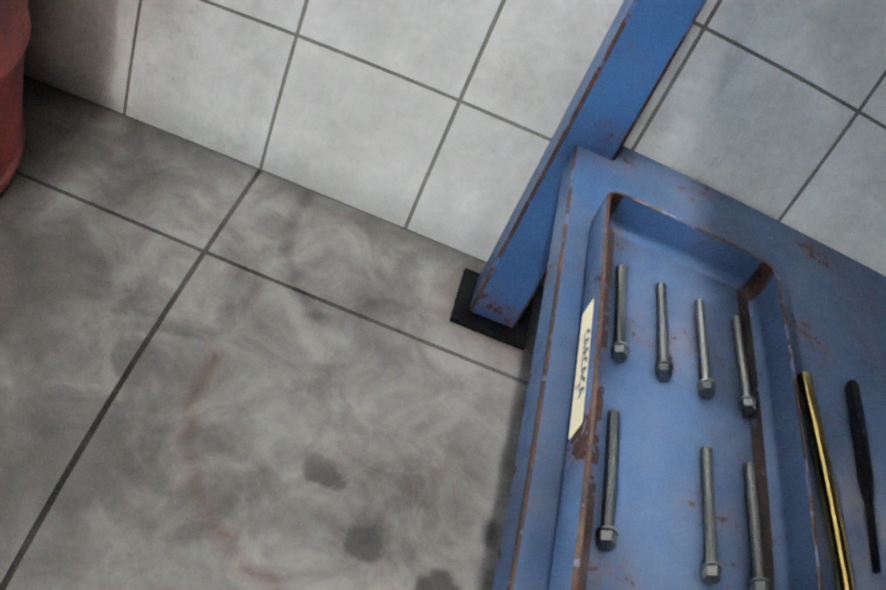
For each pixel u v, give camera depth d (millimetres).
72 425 519
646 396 434
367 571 529
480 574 558
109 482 502
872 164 647
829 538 409
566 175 589
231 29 677
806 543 372
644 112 662
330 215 761
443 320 719
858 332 573
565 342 447
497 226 764
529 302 710
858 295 612
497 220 760
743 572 372
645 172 612
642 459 401
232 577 491
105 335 579
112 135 729
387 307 706
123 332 587
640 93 566
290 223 734
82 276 607
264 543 516
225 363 604
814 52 597
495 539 582
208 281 652
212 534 506
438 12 638
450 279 759
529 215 651
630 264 513
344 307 688
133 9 677
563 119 625
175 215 689
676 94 646
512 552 346
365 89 695
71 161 687
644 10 525
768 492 416
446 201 756
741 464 424
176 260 655
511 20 632
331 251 728
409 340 688
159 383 569
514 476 396
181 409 562
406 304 717
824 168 660
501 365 707
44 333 558
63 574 447
